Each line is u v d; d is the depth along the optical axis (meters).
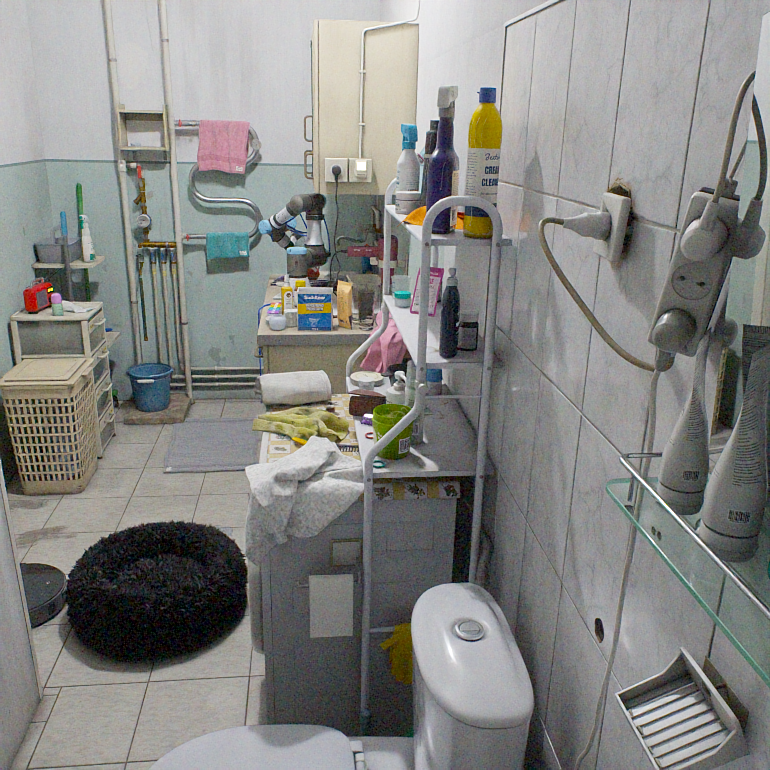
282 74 4.012
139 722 2.096
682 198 0.823
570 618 1.192
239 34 3.926
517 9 1.468
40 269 3.924
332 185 2.812
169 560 2.640
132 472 3.585
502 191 1.560
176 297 4.281
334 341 2.742
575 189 1.144
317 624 1.631
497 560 1.643
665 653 0.877
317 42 2.645
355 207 4.286
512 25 1.472
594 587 1.090
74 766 1.951
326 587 1.616
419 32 2.670
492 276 1.470
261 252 4.312
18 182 3.636
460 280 2.034
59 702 2.161
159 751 2.001
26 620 2.076
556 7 1.219
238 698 2.193
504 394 1.567
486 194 1.439
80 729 2.067
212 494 3.396
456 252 2.082
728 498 0.601
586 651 1.125
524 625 1.446
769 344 0.579
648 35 0.899
